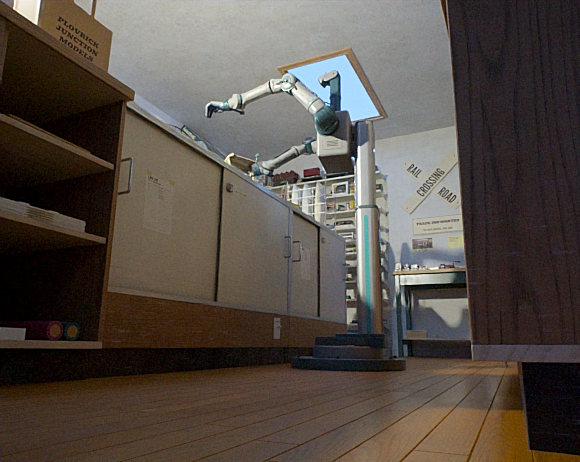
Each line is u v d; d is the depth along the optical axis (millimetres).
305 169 5787
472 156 558
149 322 1606
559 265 494
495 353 503
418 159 5441
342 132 2294
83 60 1324
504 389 1165
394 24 3669
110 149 1474
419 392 1072
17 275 1541
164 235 1743
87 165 1413
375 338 2045
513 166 536
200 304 1876
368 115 5104
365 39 3854
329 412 735
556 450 466
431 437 541
